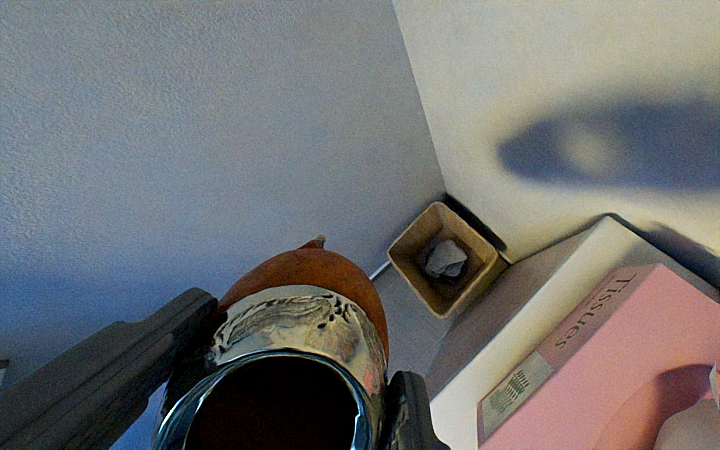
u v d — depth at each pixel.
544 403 0.148
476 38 0.240
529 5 0.172
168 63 0.211
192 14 0.202
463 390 0.213
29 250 0.226
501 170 0.414
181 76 0.223
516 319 0.227
